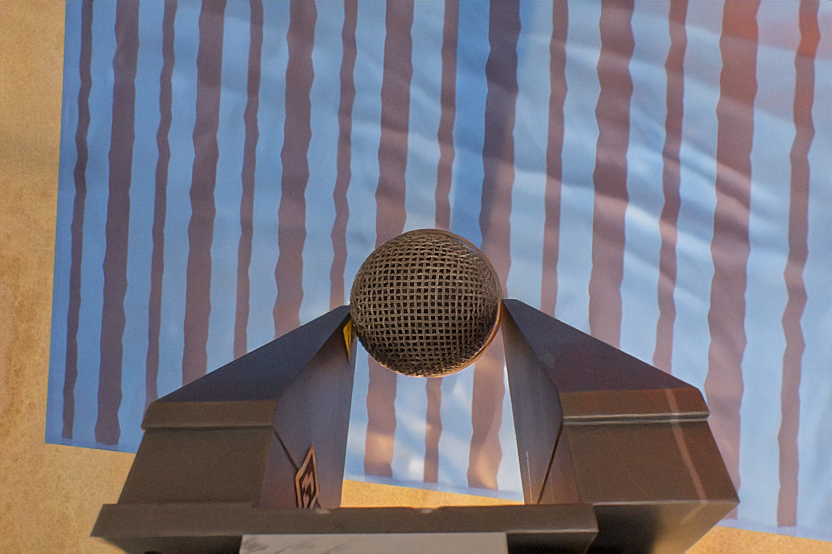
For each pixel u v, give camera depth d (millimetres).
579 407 91
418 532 77
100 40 383
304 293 350
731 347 300
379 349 161
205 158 365
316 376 126
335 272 346
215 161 364
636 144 312
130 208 376
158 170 372
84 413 381
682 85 307
